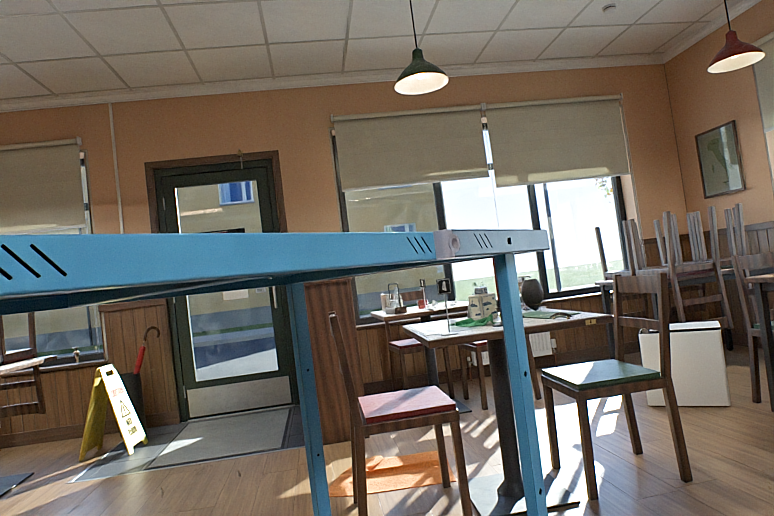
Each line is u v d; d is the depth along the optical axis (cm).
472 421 328.5
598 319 187.8
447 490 228.2
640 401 323.5
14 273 28.6
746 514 174.0
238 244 40.6
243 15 336.8
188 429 396.6
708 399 293.0
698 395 295.5
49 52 349.0
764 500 181.5
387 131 457.4
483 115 473.9
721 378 289.4
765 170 402.9
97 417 359.9
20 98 413.9
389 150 456.4
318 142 452.3
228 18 338.0
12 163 415.2
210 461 311.0
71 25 319.9
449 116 465.9
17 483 305.6
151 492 269.6
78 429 411.9
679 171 496.5
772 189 399.1
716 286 468.4
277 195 443.9
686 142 484.7
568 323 186.6
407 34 392.9
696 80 462.4
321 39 383.9
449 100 470.1
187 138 437.9
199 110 440.5
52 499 275.0
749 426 255.0
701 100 459.7
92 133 428.0
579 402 202.3
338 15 352.4
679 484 203.7
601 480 217.5
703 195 471.7
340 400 319.8
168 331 426.0
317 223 448.2
